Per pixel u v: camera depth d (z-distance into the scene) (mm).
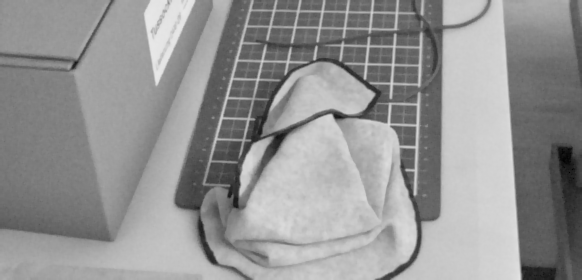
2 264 716
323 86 829
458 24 888
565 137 1567
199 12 903
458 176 748
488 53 859
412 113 803
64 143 677
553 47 1474
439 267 683
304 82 808
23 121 673
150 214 744
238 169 706
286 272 681
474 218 715
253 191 682
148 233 729
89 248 723
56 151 683
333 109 772
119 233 732
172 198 755
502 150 766
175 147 799
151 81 784
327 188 702
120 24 709
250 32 907
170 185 766
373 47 874
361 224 687
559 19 1445
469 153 766
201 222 726
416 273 680
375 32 885
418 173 750
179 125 820
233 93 841
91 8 676
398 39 880
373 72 848
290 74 811
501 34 878
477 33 882
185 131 813
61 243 729
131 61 736
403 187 737
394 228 689
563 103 1530
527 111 1549
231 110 824
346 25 903
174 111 834
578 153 1368
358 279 677
